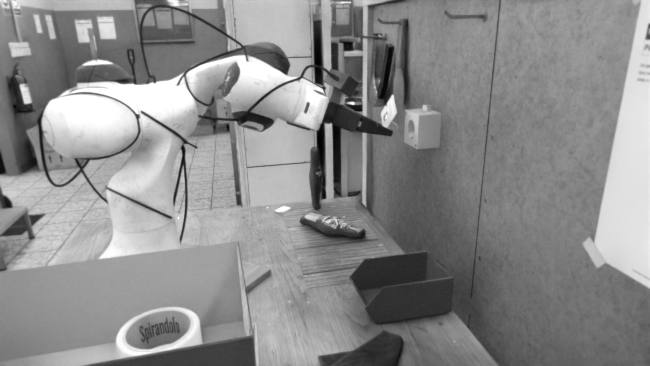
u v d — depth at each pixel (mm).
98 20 6306
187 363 369
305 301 841
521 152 646
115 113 709
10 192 4180
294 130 2548
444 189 896
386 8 1117
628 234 480
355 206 1295
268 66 888
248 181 2586
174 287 550
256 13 2310
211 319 576
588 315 548
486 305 779
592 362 549
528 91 618
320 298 849
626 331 495
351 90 818
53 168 4855
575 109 538
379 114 1243
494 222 731
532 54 603
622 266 491
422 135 885
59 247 3039
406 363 677
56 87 5970
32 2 5469
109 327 545
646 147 449
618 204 489
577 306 565
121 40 6446
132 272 531
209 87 1009
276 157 2576
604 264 516
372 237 1091
